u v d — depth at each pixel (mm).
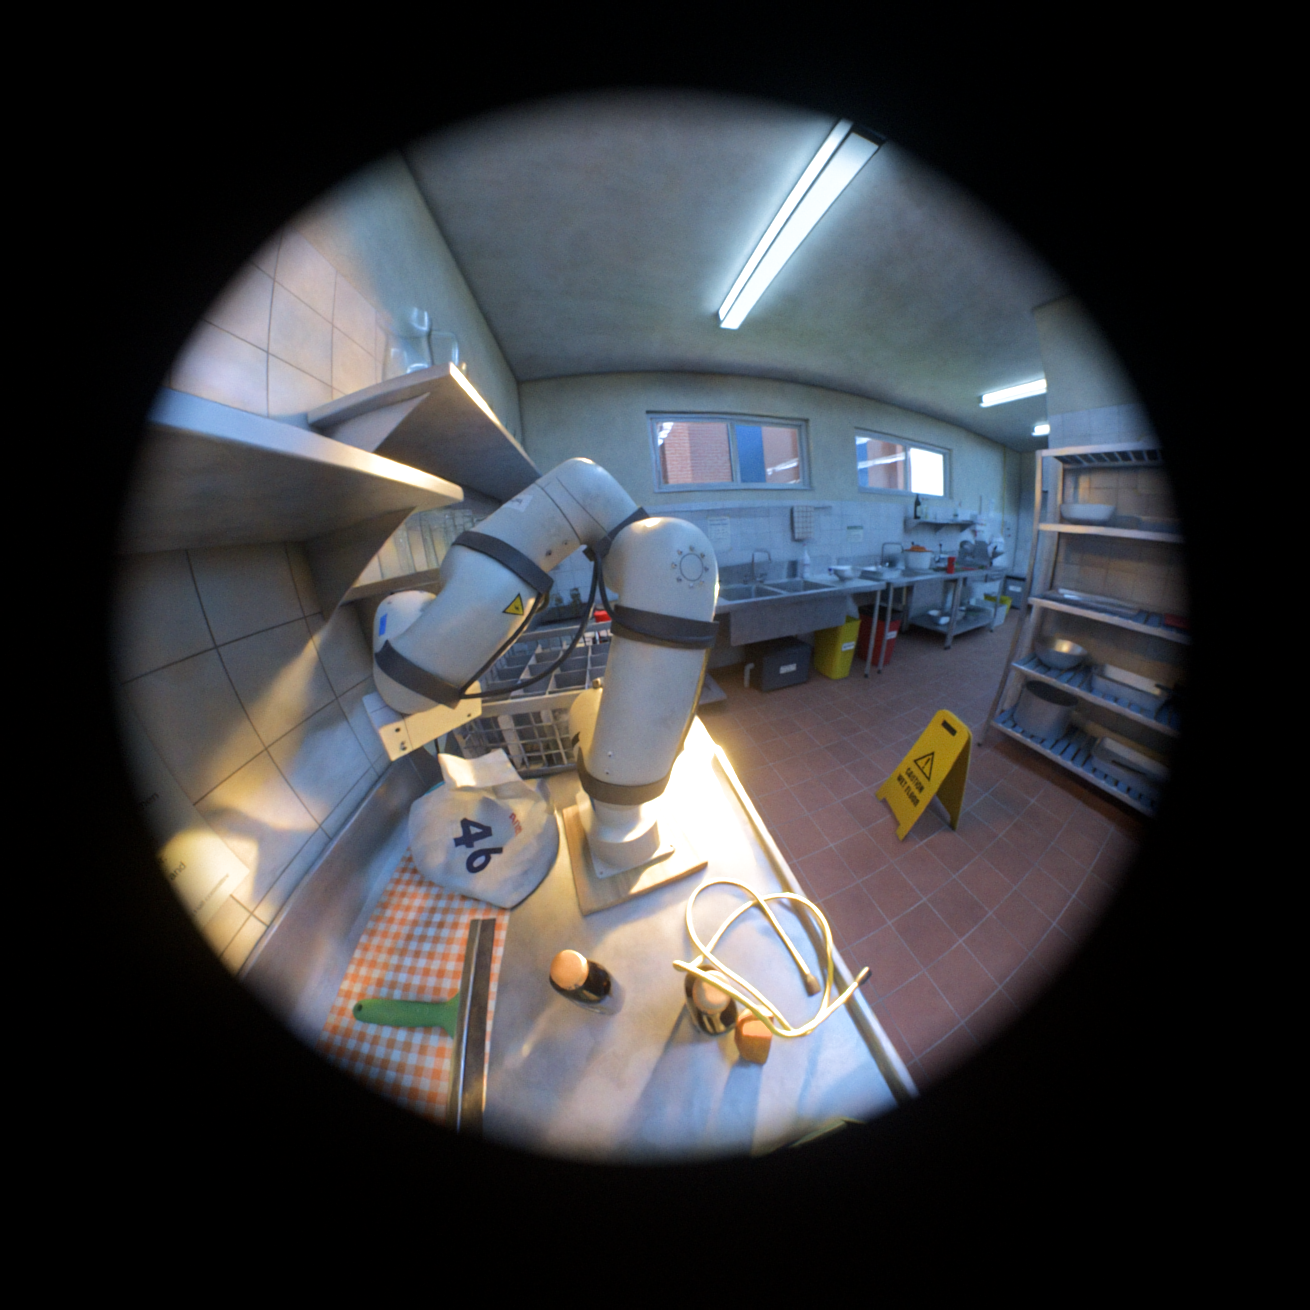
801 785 1401
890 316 1070
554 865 381
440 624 186
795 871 960
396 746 249
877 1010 412
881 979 492
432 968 210
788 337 1465
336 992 143
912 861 834
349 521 309
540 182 443
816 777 1430
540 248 731
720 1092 108
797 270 887
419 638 182
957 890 647
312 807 263
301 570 315
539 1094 106
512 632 225
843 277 872
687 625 199
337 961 178
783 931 255
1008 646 2250
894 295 899
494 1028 161
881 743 1547
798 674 2376
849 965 569
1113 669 648
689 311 1257
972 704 1621
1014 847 671
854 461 2399
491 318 1085
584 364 1727
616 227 684
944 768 851
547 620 1895
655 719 210
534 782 565
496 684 718
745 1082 113
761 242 741
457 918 283
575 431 1985
